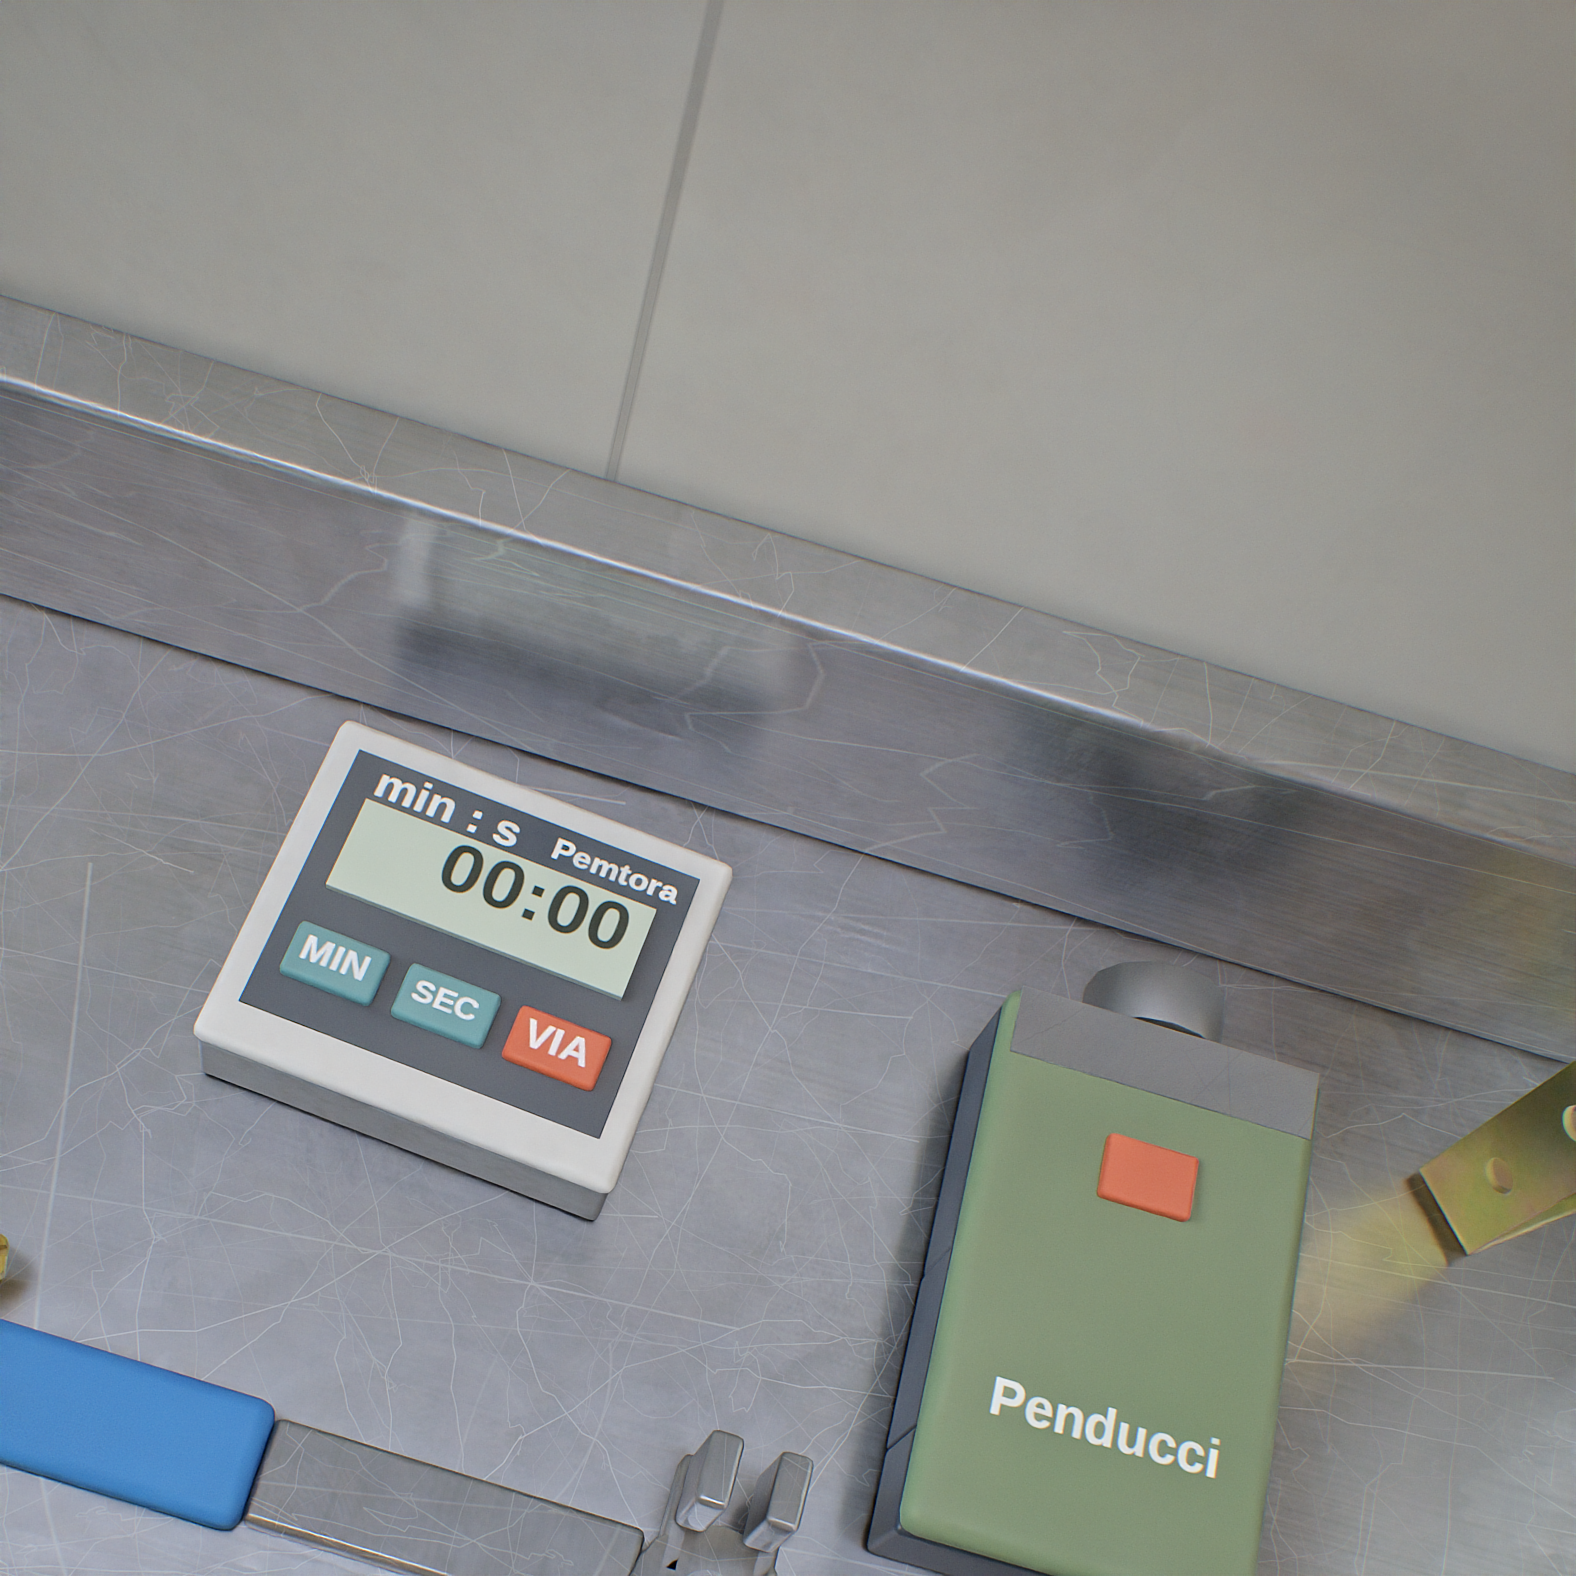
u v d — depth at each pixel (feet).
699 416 1.071
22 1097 1.144
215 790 1.230
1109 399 0.992
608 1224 1.165
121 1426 1.060
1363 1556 1.155
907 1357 1.149
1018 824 1.204
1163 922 1.258
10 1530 1.059
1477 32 0.785
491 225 0.991
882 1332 1.164
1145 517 1.056
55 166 1.027
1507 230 0.857
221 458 1.087
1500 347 0.910
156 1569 1.062
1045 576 1.113
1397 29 0.792
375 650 1.209
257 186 1.006
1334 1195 1.235
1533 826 1.108
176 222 1.041
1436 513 1.005
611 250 0.987
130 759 1.230
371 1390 1.112
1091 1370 1.081
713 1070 1.209
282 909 1.137
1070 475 1.043
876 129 0.890
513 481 1.098
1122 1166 1.120
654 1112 1.194
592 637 1.145
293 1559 1.074
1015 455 1.040
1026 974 1.261
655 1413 1.129
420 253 1.018
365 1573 1.076
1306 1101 1.155
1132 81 0.840
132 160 1.011
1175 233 0.899
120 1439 1.058
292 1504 1.064
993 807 1.195
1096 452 1.024
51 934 1.182
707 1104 1.200
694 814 1.270
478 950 1.144
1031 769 1.153
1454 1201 1.216
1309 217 0.875
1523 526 0.998
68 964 1.177
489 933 1.143
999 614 1.111
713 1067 1.209
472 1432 1.111
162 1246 1.125
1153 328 0.948
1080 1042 1.149
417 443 1.099
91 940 1.184
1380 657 1.105
